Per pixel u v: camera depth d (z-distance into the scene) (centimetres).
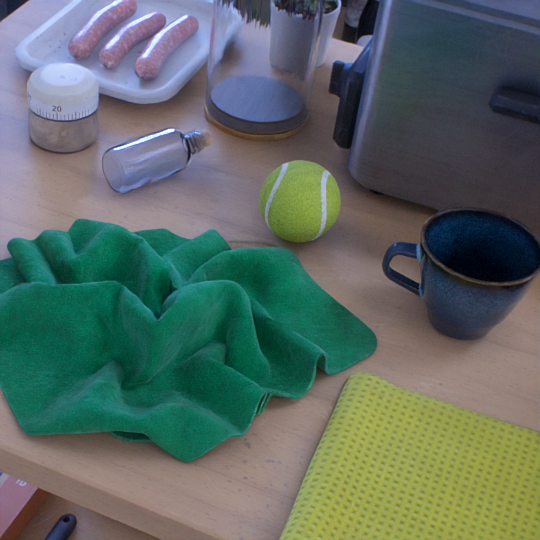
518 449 71.9
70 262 79.8
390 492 68.4
